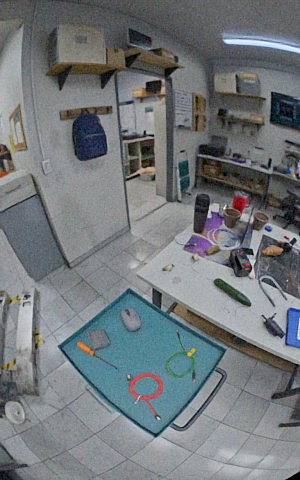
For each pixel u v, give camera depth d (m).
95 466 0.325
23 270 1.871
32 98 0.917
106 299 1.570
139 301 0.693
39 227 1.576
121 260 1.988
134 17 0.936
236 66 1.996
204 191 3.443
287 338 0.427
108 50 0.923
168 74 1.711
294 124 1.923
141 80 3.458
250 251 0.834
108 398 0.377
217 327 1.098
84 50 0.802
